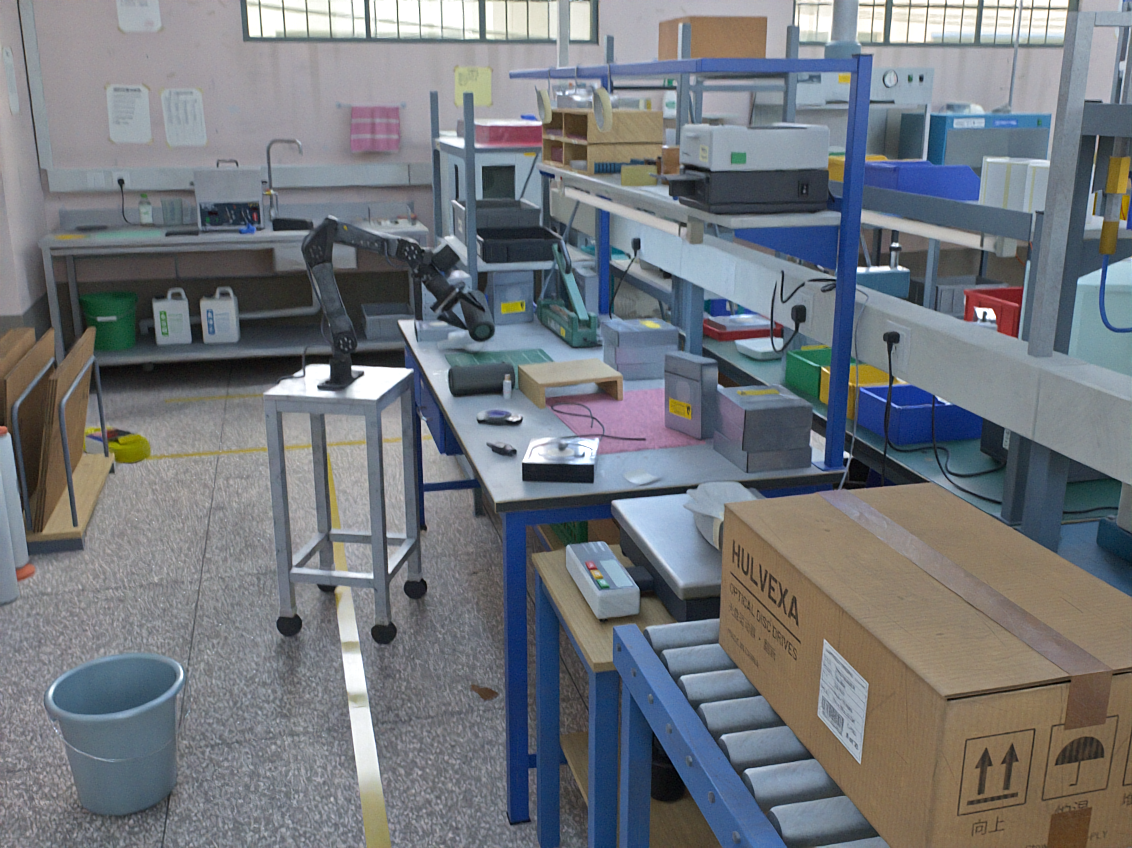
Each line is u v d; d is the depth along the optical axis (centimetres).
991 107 723.4
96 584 357.7
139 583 358.4
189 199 622.7
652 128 322.7
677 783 207.5
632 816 167.8
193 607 341.8
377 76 628.6
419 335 351.4
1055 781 112.4
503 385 287.5
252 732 275.5
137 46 595.6
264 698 290.8
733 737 137.8
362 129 625.5
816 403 279.6
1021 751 110.1
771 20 673.4
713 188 220.7
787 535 143.5
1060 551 190.3
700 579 181.4
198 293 637.2
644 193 269.5
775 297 265.8
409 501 337.0
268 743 270.9
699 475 230.8
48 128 596.2
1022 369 177.9
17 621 333.0
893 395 263.6
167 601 345.8
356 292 658.4
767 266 270.8
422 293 366.2
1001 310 508.6
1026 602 124.8
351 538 344.2
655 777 207.4
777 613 140.8
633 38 656.7
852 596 126.4
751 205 223.3
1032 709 109.0
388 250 305.0
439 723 279.3
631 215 295.4
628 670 161.6
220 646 317.9
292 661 309.6
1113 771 114.1
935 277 680.0
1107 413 159.9
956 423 249.1
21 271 542.6
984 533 144.2
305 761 263.6
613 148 321.6
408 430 330.6
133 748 238.4
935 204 216.8
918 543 140.7
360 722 279.6
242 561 375.0
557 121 372.4
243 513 417.3
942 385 200.1
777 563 139.6
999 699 107.6
